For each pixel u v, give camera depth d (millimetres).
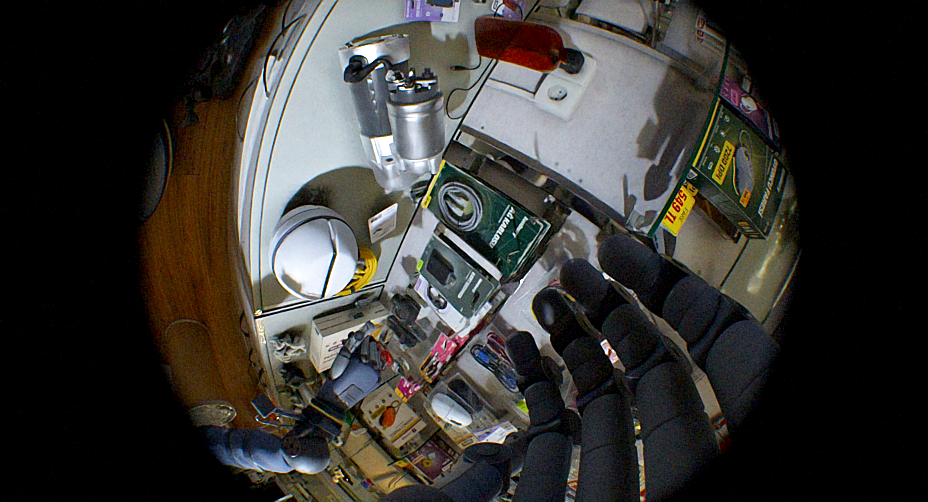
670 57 258
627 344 52
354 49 187
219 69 313
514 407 441
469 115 541
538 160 470
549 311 85
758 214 146
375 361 310
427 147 265
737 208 170
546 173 464
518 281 494
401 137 251
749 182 151
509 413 529
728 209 192
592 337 73
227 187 769
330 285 323
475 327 559
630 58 326
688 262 327
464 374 619
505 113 494
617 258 51
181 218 581
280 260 259
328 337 506
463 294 400
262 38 478
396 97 213
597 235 423
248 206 293
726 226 244
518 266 434
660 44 260
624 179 384
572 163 434
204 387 573
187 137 450
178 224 573
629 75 338
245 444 138
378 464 989
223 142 635
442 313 526
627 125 364
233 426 1315
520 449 63
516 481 440
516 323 527
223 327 1055
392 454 959
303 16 179
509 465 54
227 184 762
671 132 317
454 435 490
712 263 296
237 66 411
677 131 309
